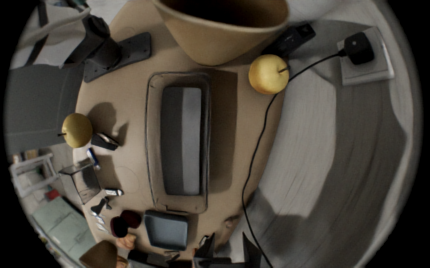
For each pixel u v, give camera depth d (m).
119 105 0.196
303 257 0.057
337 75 0.113
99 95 0.187
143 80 0.203
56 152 0.661
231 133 0.230
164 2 0.088
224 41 0.085
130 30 0.191
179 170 0.214
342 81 0.100
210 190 0.227
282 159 0.205
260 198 0.220
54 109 0.370
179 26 0.074
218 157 0.228
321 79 0.147
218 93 0.225
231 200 0.235
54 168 0.630
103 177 0.190
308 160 0.144
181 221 0.196
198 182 0.220
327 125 0.126
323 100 0.140
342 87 0.104
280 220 0.140
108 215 0.187
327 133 0.123
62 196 0.629
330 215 0.068
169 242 0.211
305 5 0.126
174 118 0.211
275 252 0.102
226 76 0.226
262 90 0.194
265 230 0.156
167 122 0.209
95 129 0.187
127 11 0.183
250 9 0.126
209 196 0.228
